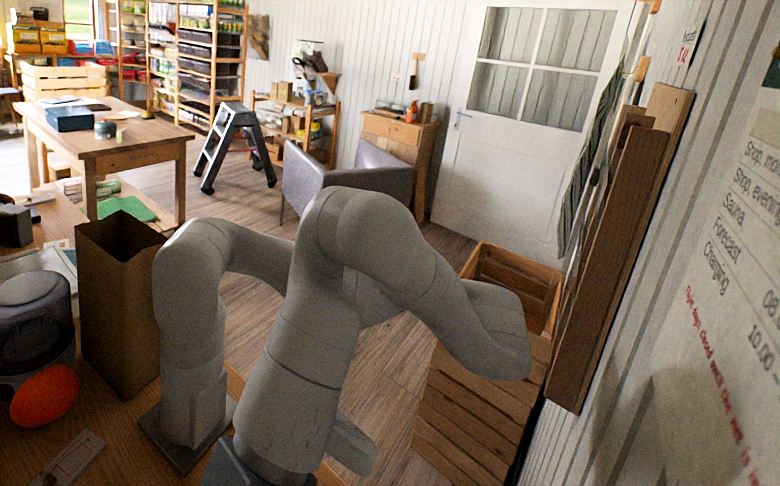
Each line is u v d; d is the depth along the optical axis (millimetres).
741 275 191
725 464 159
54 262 798
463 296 383
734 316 186
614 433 339
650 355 305
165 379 506
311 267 318
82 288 609
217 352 518
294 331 275
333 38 3833
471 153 2897
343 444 281
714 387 185
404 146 3034
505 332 445
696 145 351
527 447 1186
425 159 3157
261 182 3630
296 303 287
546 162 2556
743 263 193
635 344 361
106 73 5813
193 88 5662
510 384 1122
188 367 492
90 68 2727
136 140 1954
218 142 4705
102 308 577
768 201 187
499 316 457
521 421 1111
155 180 3415
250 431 251
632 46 2213
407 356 1794
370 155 2694
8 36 4589
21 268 769
